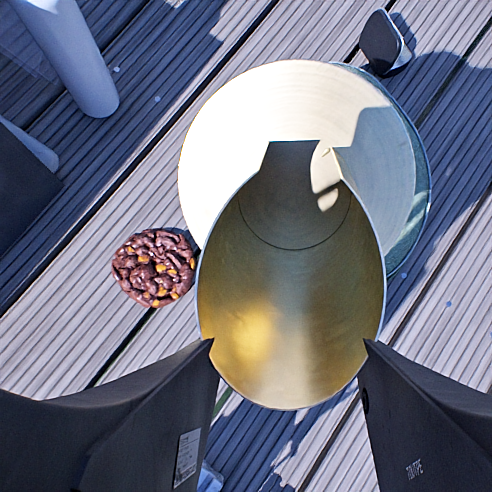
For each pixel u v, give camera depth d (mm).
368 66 525
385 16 472
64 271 438
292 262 208
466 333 469
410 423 86
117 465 64
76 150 465
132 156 470
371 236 147
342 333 141
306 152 195
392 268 404
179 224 460
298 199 207
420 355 458
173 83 493
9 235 423
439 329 466
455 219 495
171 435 91
